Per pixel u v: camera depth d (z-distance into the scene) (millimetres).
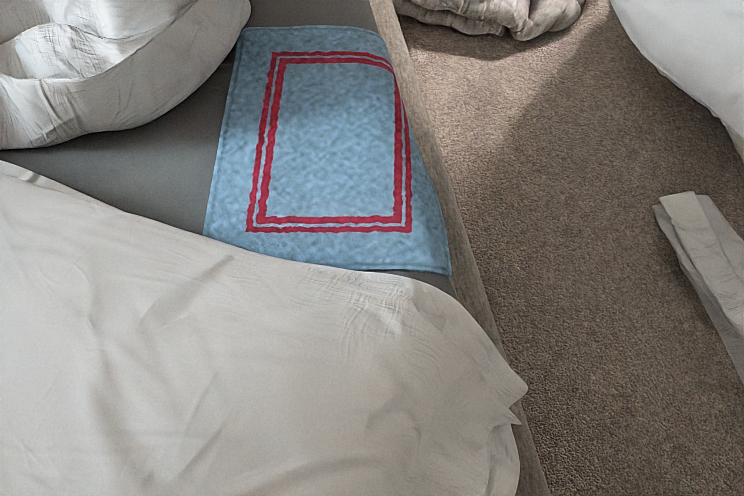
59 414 524
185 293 603
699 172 1424
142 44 815
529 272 1311
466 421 699
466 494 655
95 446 515
